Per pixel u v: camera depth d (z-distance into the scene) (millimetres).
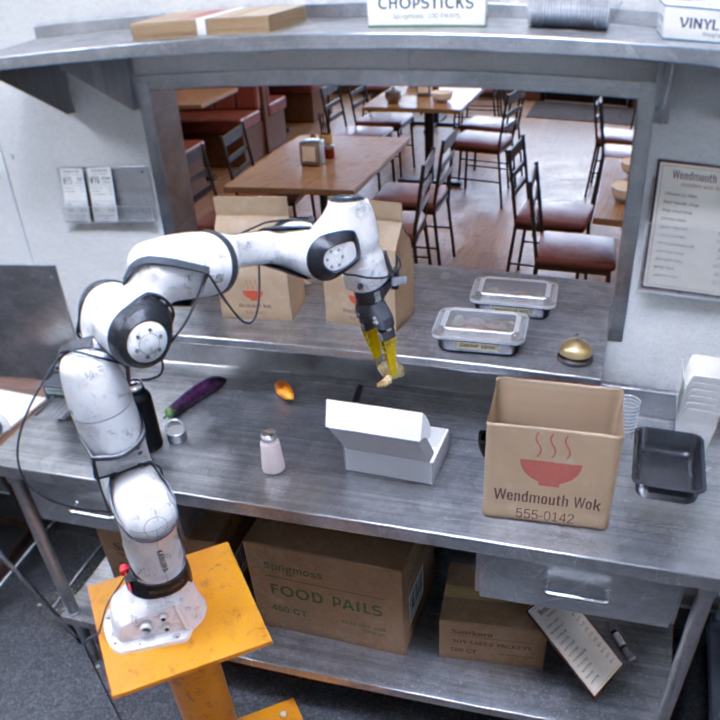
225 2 1610
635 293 1840
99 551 2976
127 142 1904
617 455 1553
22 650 2604
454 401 2095
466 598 2188
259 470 1889
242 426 2036
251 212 1884
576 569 1690
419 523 1726
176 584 1529
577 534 1685
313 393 2146
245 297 1986
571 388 1682
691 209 1650
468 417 2035
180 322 2037
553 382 1682
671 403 1974
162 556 1471
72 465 1936
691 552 1633
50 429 2068
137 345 1158
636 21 1428
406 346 1886
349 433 1701
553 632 2091
